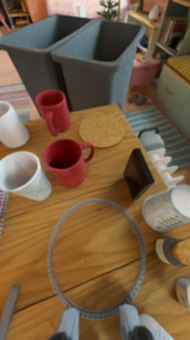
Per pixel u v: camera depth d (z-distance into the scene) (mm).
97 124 424
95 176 335
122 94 715
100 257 247
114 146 387
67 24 748
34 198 274
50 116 329
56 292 219
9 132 332
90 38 651
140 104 1689
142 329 80
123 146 387
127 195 310
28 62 531
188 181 1160
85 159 341
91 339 195
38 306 212
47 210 290
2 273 233
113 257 247
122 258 246
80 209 292
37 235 264
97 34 692
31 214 285
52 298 217
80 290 222
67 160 342
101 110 473
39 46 699
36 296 218
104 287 225
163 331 164
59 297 216
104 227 273
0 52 2534
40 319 204
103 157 366
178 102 1397
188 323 204
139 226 275
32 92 671
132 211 291
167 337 151
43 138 399
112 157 366
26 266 238
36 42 675
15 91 1845
